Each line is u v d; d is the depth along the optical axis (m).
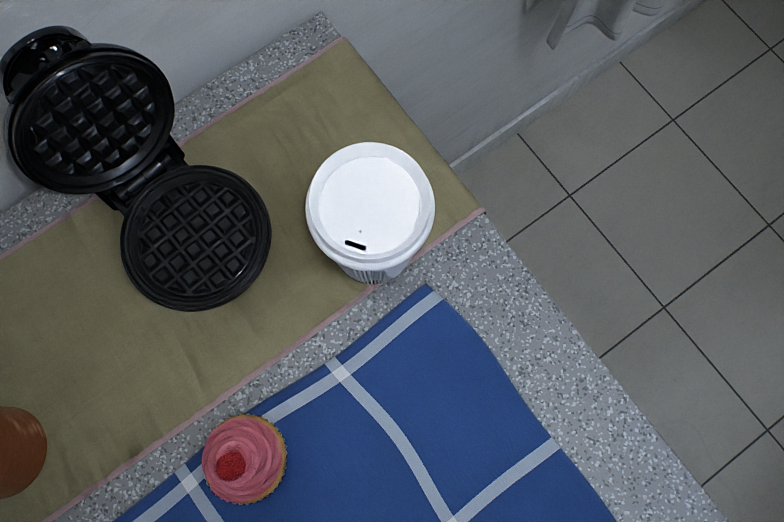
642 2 0.959
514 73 1.228
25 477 0.503
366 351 0.547
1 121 0.522
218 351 0.549
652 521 0.514
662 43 1.644
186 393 0.540
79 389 0.542
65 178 0.498
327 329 0.554
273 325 0.554
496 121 1.422
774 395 1.424
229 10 0.582
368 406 0.537
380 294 0.561
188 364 0.546
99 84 0.461
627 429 0.531
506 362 0.546
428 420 0.534
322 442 0.530
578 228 1.523
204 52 0.609
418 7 0.791
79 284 0.564
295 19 0.655
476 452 0.527
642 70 1.626
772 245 1.510
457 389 0.540
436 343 0.549
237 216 0.537
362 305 0.559
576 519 0.513
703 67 1.626
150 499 0.519
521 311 0.557
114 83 0.469
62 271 0.567
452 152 1.408
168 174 0.545
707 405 1.420
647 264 1.500
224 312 0.557
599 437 0.530
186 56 0.598
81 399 0.540
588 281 1.491
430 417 0.534
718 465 1.388
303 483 0.522
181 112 0.606
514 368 0.544
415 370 0.544
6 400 0.540
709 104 1.601
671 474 0.522
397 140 0.594
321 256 0.569
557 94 1.513
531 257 1.506
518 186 1.550
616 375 1.437
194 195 0.541
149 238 0.534
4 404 0.539
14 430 0.487
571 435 0.531
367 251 0.438
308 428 0.532
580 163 1.564
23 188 0.608
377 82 0.610
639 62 1.631
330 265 0.567
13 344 0.552
